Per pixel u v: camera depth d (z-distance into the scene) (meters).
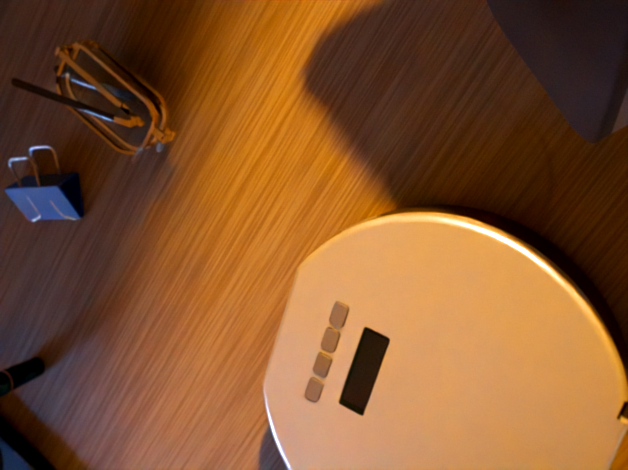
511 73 0.288
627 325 0.285
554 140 0.285
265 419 0.351
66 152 0.374
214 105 0.338
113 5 0.351
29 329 0.399
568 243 0.289
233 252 0.345
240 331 0.350
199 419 0.366
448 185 0.303
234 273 0.347
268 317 0.343
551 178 0.288
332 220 0.324
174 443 0.373
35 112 0.377
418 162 0.307
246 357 0.351
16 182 0.378
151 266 0.364
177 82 0.344
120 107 0.331
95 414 0.390
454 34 0.294
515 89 0.288
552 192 0.288
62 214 0.374
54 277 0.388
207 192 0.346
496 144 0.294
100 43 0.340
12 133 0.385
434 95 0.300
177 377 0.367
